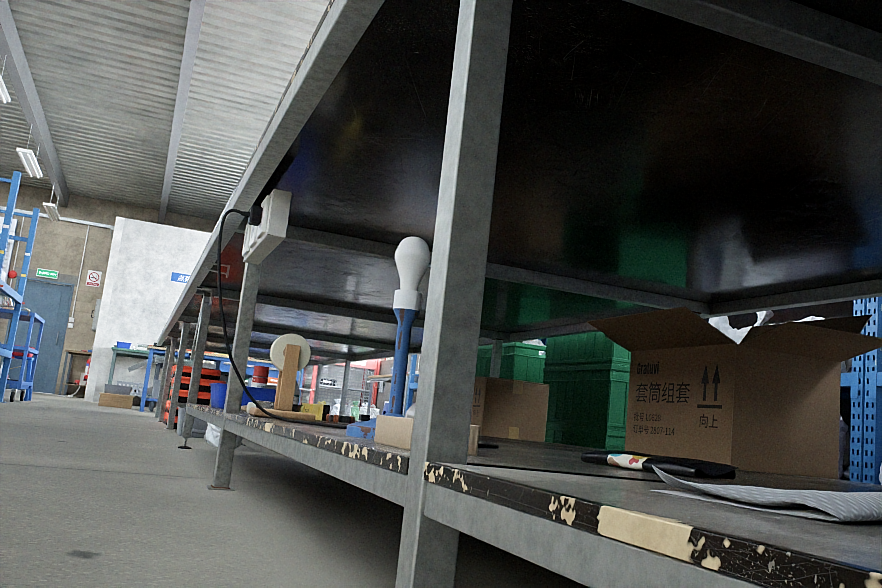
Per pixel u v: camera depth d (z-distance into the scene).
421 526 0.662
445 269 0.696
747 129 1.242
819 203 1.558
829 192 1.489
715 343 1.997
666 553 0.362
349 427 1.180
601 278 2.504
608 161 1.450
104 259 15.351
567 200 1.717
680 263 2.186
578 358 3.686
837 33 0.901
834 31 0.899
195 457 3.101
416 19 1.012
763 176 1.442
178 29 7.905
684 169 1.449
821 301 2.294
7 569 0.981
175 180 13.489
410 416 0.931
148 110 10.330
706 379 2.016
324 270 2.898
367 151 1.539
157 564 1.099
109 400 9.694
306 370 12.680
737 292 2.493
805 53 0.914
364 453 0.837
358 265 2.728
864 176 1.389
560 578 1.327
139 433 4.403
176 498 1.818
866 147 1.263
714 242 1.930
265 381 3.430
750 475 1.443
